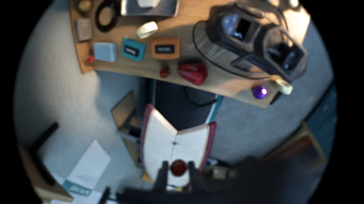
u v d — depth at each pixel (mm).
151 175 1037
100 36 291
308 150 958
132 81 810
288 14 117
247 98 307
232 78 285
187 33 242
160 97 963
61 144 302
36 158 148
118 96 685
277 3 114
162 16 225
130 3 206
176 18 222
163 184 106
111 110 637
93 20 251
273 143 1441
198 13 202
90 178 490
